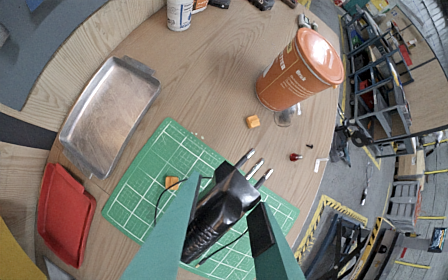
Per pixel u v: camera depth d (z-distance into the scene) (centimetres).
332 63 23.6
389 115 145.2
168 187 29.1
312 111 46.0
